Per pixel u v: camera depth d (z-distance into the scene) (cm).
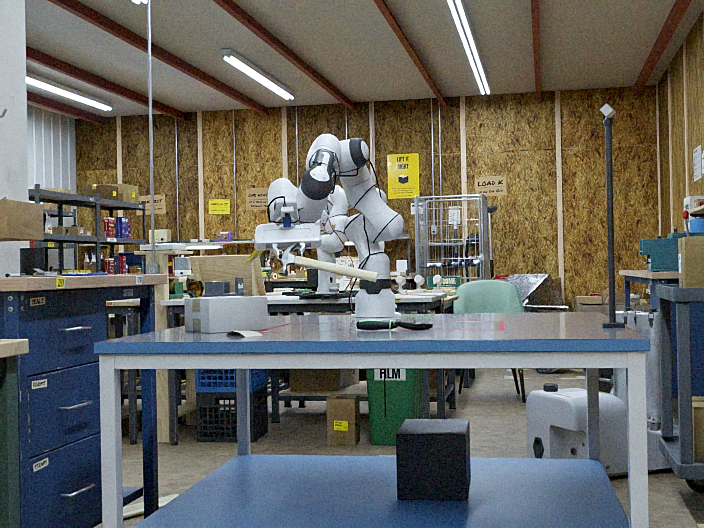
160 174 1314.9
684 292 335.9
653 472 424.4
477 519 265.9
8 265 329.8
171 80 1089.0
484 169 1221.2
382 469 334.6
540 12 828.5
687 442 336.9
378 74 1079.1
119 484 247.4
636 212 1181.8
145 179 1319.6
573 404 408.1
